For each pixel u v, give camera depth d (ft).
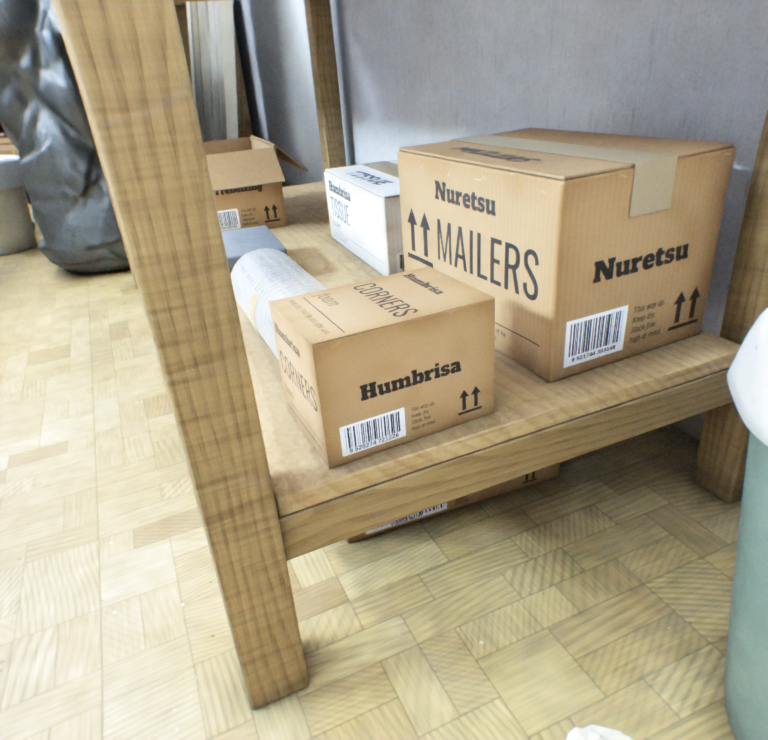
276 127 7.614
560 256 1.748
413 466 1.661
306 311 1.647
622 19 2.528
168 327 1.199
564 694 1.683
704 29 2.230
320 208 4.545
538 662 1.774
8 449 3.042
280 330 1.698
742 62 2.136
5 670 1.908
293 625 1.644
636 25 2.475
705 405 2.068
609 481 2.466
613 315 1.928
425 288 1.744
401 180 2.468
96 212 5.321
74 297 5.100
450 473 1.718
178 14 7.485
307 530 1.589
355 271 3.129
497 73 3.348
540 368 1.953
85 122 5.076
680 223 1.900
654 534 2.189
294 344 1.596
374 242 3.037
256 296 2.170
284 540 1.571
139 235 1.115
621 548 2.141
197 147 1.097
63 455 2.953
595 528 2.236
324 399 1.521
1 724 1.761
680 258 1.961
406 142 4.521
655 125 2.499
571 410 1.826
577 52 2.787
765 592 1.260
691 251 1.972
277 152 4.237
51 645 1.968
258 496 1.438
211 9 6.054
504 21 3.193
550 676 1.733
